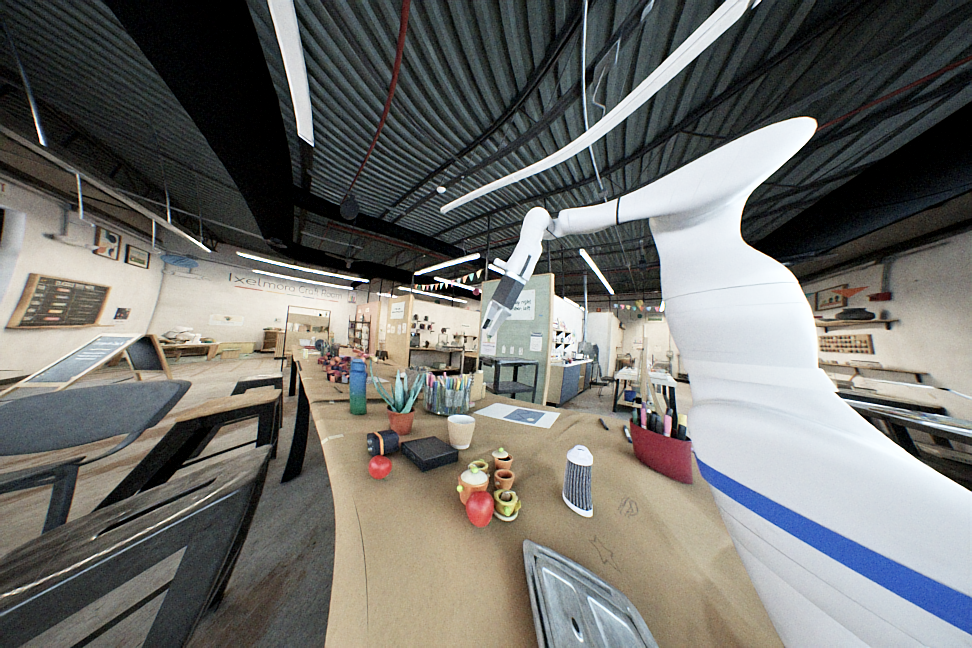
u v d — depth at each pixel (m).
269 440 1.528
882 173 2.476
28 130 3.450
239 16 1.422
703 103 2.361
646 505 0.502
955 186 2.601
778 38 2.137
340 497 0.443
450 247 5.026
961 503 0.261
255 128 1.823
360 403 0.932
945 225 4.350
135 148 3.904
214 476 0.920
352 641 0.294
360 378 0.941
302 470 1.644
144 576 1.279
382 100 2.245
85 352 3.899
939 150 2.294
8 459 2.438
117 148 4.024
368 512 0.403
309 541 1.199
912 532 0.267
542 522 0.409
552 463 0.630
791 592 0.304
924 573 0.269
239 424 2.387
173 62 1.654
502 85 2.008
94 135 3.909
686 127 2.424
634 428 0.669
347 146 2.778
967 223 4.079
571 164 2.762
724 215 0.378
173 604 0.811
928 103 2.943
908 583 0.270
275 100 1.733
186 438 1.372
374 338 8.224
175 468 1.585
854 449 0.273
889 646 0.280
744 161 0.330
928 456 3.003
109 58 2.815
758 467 0.295
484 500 0.383
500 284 0.638
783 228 3.181
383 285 11.415
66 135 4.147
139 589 1.242
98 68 2.954
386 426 0.862
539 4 1.755
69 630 1.206
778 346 0.314
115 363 5.583
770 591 0.317
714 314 0.321
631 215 0.397
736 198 0.353
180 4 1.405
